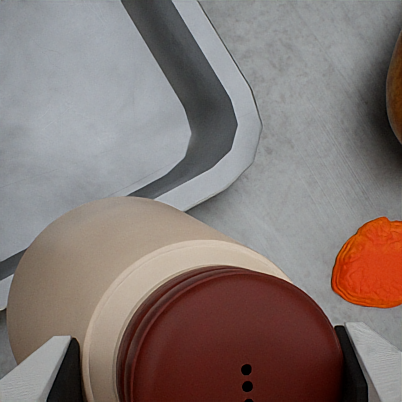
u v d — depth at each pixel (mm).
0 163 444
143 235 217
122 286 199
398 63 434
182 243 203
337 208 461
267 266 207
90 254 225
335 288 450
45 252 255
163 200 421
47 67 457
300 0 481
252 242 452
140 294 197
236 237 452
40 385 174
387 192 465
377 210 463
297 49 475
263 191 458
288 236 455
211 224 452
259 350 177
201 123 456
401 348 450
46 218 442
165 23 453
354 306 452
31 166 446
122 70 461
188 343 174
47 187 445
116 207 259
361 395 173
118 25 465
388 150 470
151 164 453
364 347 186
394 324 452
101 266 212
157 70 463
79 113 454
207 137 454
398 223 455
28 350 247
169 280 190
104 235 231
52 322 223
